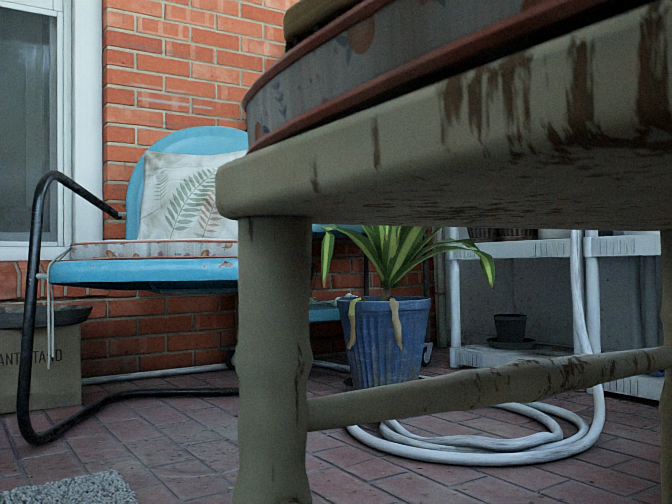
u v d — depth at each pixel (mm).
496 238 2252
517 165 149
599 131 122
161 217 1769
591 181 181
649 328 2013
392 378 1829
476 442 1245
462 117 152
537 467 1206
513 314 2441
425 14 173
